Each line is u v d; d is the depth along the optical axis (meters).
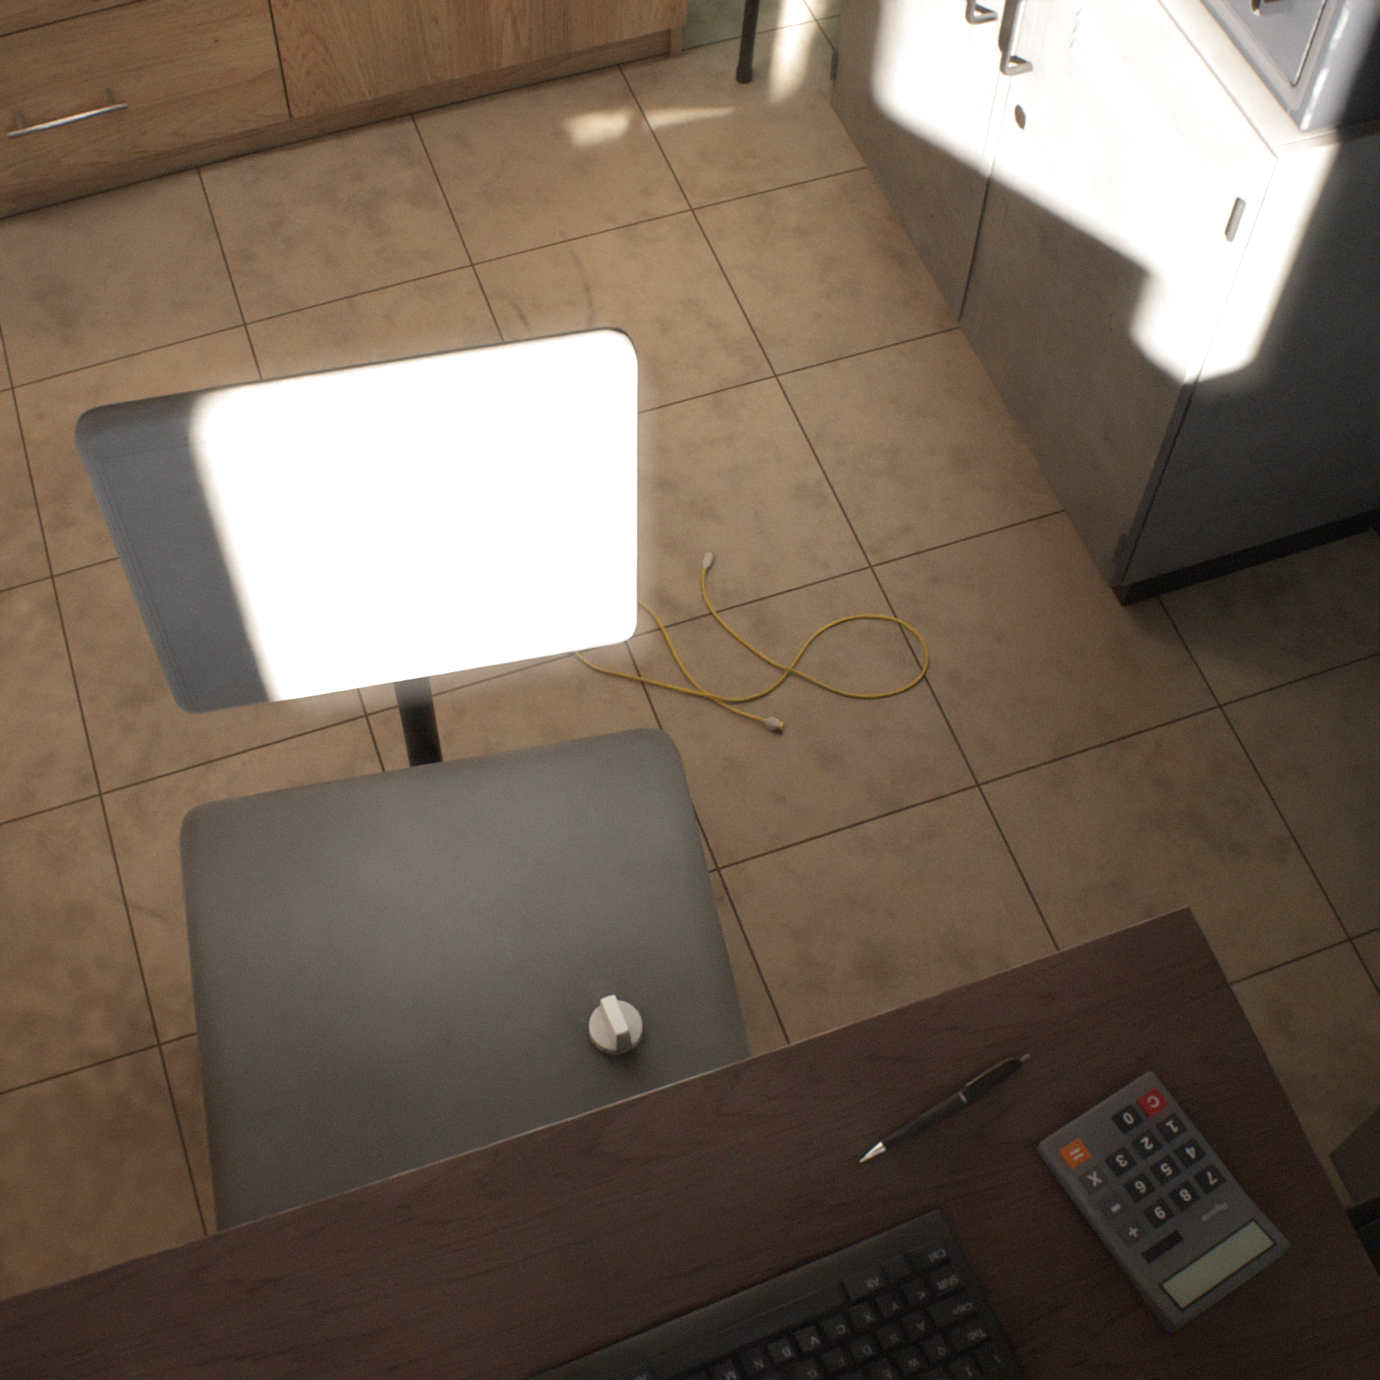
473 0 2.673
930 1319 1.205
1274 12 1.689
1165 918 1.367
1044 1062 1.311
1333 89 1.698
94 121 2.618
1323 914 2.188
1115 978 1.343
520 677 2.343
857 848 2.229
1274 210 1.790
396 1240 1.245
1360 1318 1.219
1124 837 2.238
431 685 2.337
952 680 2.346
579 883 1.659
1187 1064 1.311
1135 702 2.332
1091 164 2.048
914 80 2.440
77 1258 1.974
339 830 1.683
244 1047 1.579
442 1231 1.248
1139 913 2.188
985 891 2.202
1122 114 1.945
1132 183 1.974
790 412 2.558
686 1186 1.266
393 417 1.333
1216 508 2.250
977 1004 1.333
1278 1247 1.221
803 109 2.859
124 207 2.748
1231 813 2.255
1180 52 1.802
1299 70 1.712
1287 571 2.435
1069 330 2.225
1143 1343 1.212
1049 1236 1.249
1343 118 1.739
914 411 2.561
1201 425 2.078
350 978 1.612
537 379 1.334
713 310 2.649
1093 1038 1.320
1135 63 1.891
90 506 2.471
